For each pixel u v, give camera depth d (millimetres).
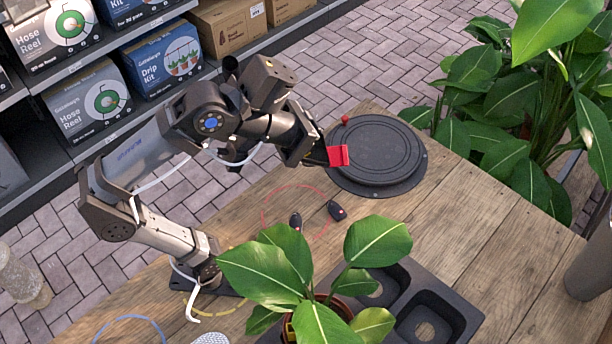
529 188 1290
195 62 2412
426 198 1118
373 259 661
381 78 2642
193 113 575
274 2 2614
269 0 2613
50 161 2085
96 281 1830
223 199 2103
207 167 2231
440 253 1017
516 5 1077
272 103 617
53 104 1918
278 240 730
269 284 629
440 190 1133
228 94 596
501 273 976
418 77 2644
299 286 673
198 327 917
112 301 953
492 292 947
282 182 1162
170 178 2191
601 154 1167
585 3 930
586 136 1140
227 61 2227
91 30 1891
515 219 1068
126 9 1958
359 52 2813
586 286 861
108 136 2182
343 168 1141
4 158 1839
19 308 1738
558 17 946
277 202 1122
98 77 2027
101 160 625
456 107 1670
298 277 678
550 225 1052
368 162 1152
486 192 1124
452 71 1540
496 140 1515
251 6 2482
